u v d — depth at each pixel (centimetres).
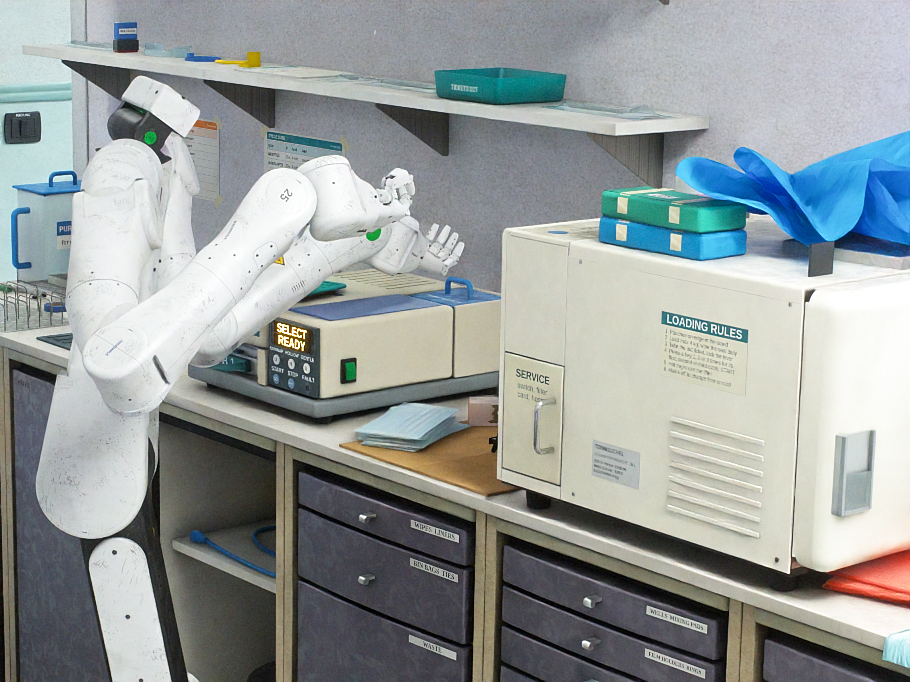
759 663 277.2
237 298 275.1
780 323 264.5
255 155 438.4
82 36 483.3
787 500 267.0
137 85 309.5
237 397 371.2
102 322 270.9
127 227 280.5
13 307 445.4
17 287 448.7
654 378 282.4
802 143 327.7
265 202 276.3
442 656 324.5
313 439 343.9
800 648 270.6
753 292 267.4
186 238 327.9
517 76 369.3
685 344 277.3
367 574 334.8
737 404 271.6
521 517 305.8
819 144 325.2
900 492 268.5
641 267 281.9
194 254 329.0
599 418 291.4
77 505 308.6
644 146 347.0
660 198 282.9
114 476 307.9
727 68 337.6
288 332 353.5
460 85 357.3
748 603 273.9
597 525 300.0
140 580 314.6
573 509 307.6
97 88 482.3
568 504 299.2
